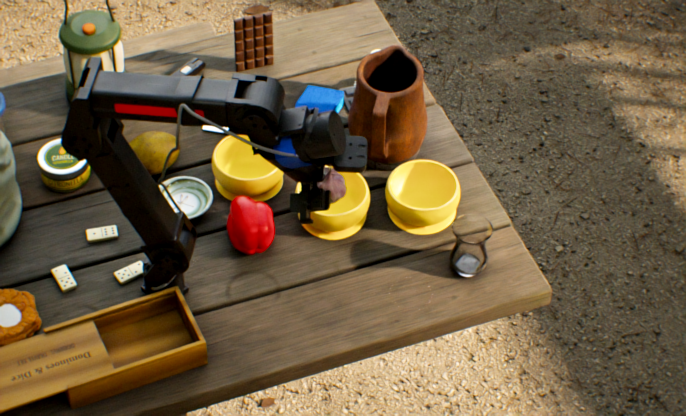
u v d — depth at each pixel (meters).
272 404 3.209
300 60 2.805
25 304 2.376
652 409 3.213
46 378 2.260
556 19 4.049
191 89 2.102
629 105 3.832
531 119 3.793
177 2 4.075
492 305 2.425
